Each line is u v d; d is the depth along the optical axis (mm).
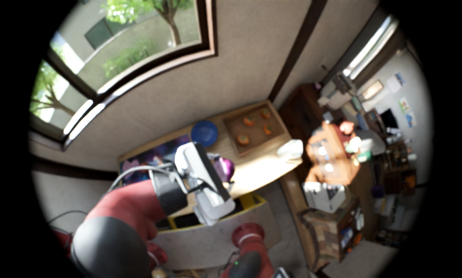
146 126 504
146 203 119
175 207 154
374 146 567
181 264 361
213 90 505
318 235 804
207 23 232
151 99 373
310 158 807
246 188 585
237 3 162
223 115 734
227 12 186
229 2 156
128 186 128
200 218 180
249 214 528
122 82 261
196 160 185
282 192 1308
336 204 622
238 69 433
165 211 139
